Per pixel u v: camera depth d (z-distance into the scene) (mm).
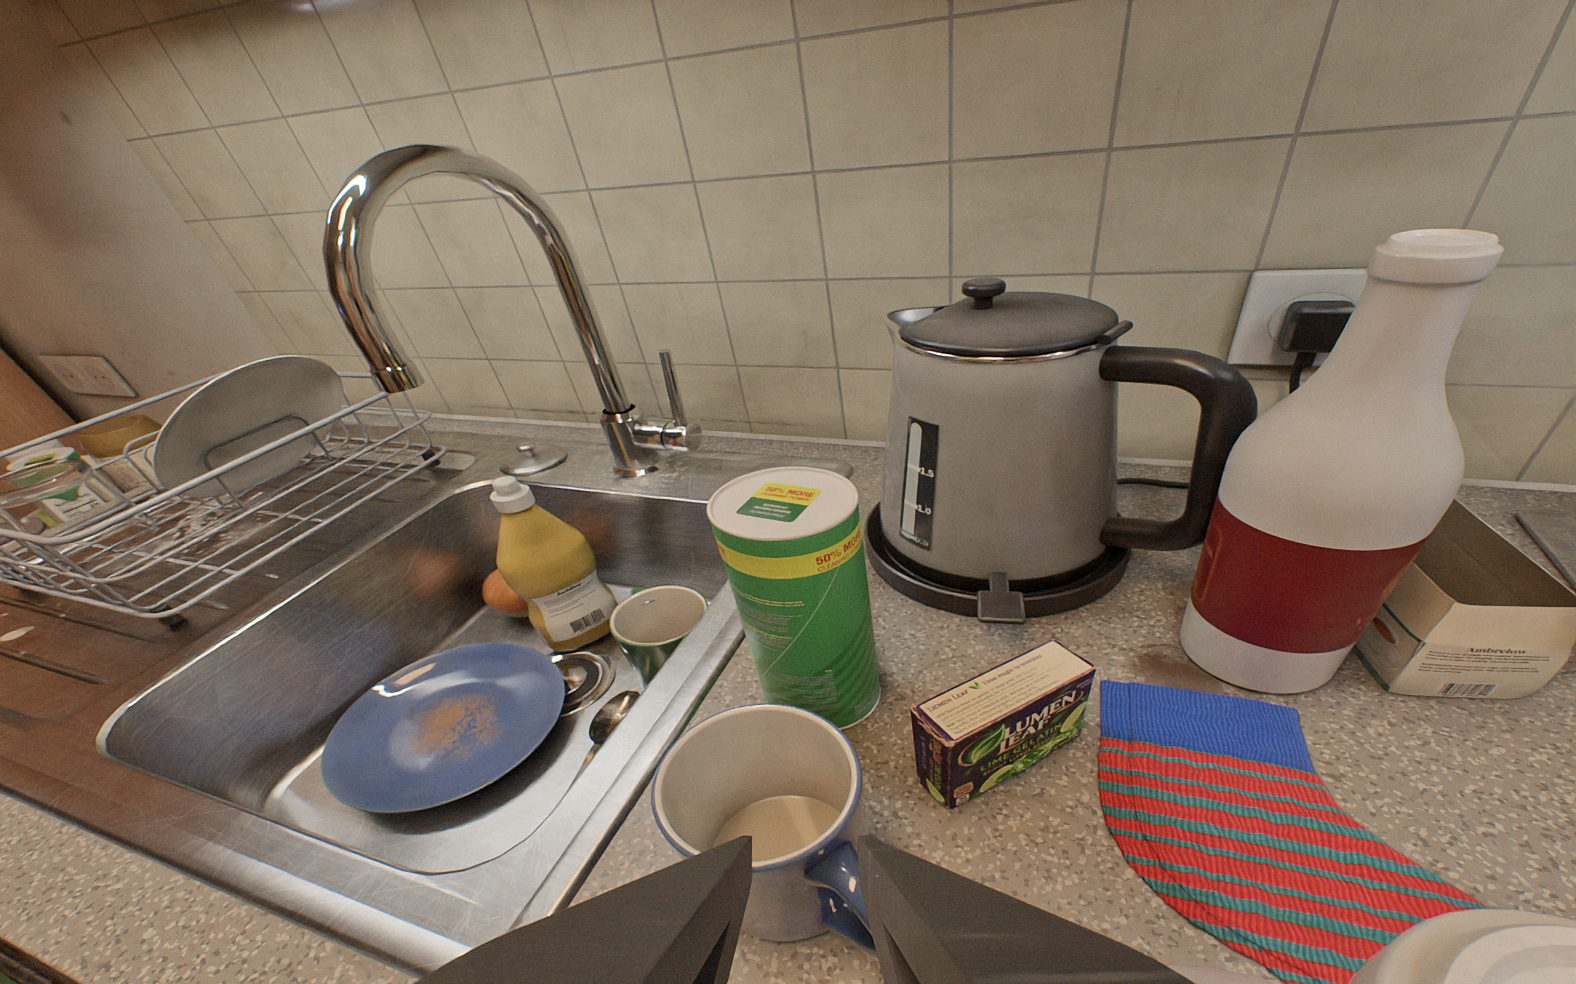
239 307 889
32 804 401
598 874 330
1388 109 402
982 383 371
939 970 74
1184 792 330
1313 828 308
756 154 537
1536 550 456
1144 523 428
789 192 548
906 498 448
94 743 439
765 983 282
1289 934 273
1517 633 331
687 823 298
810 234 566
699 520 645
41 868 365
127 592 604
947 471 412
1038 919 79
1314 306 457
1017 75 449
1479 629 333
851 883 239
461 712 601
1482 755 335
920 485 431
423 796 523
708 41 494
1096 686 396
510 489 558
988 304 401
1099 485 419
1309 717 364
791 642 335
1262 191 448
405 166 410
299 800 545
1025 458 391
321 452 827
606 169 586
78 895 349
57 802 399
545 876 330
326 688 592
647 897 88
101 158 788
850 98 489
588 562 626
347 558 606
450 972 65
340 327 836
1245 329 498
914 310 455
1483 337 462
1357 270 453
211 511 678
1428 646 344
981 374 369
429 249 708
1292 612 333
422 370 840
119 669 511
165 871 356
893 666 427
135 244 872
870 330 607
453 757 559
